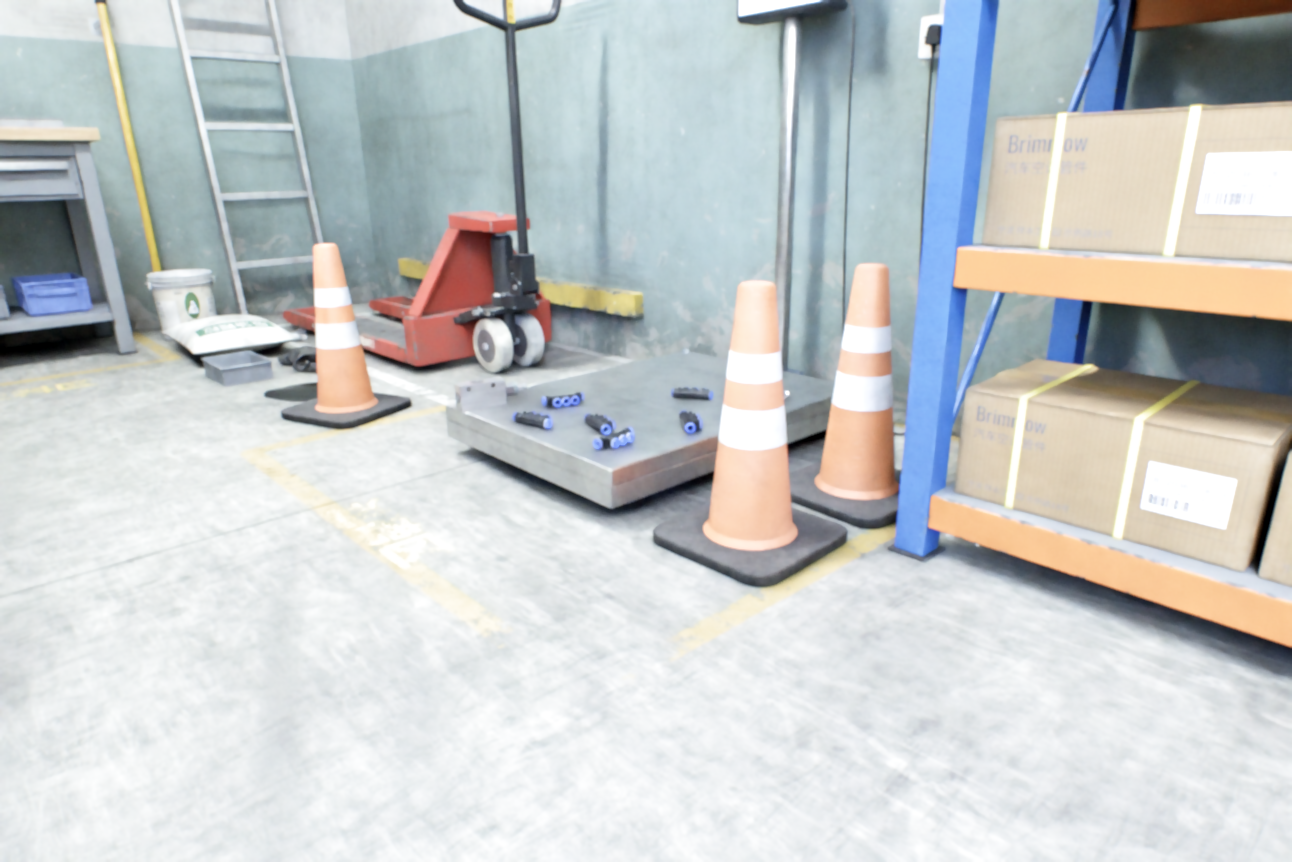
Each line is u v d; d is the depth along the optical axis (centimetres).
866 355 151.2
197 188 354.3
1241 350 150.8
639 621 120.0
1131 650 110.8
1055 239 113.9
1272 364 147.8
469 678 107.4
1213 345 153.9
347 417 214.4
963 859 78.2
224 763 92.8
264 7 356.0
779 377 133.1
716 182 235.6
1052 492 121.8
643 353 276.7
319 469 183.6
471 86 316.7
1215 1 135.6
